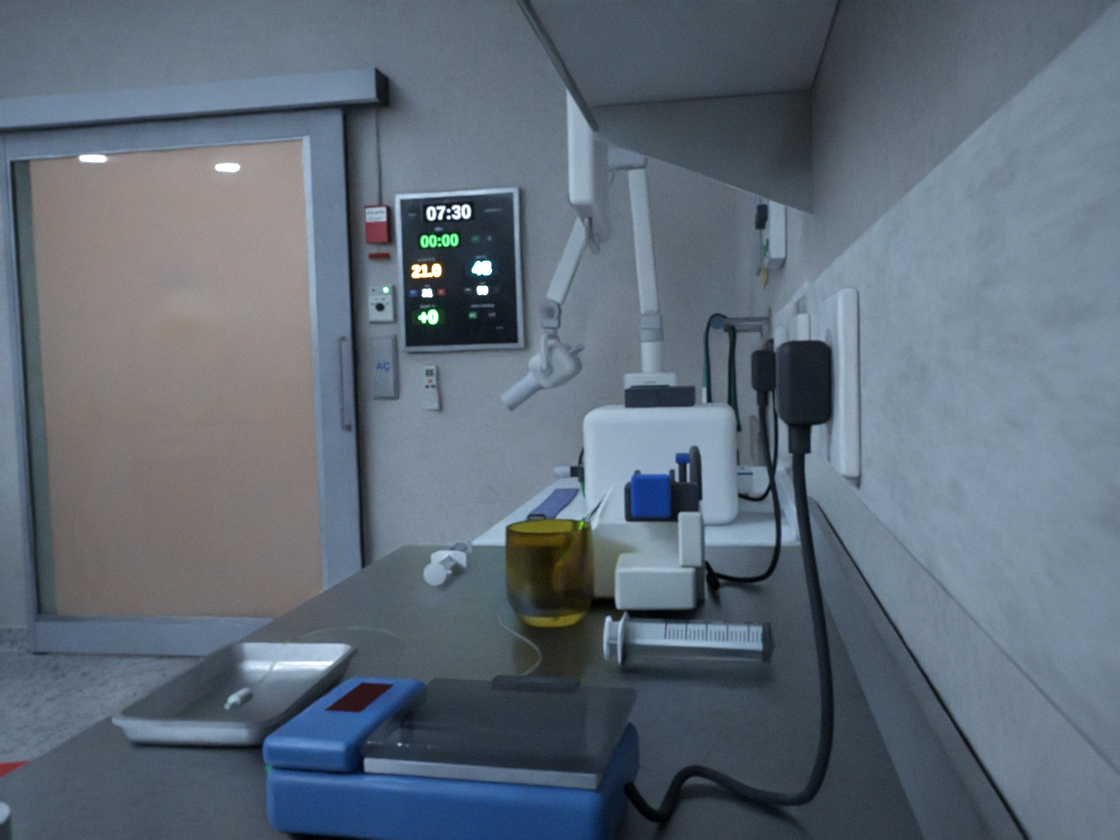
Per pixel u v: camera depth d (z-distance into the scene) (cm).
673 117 114.7
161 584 397.5
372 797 46.1
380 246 378.5
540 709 49.8
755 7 85.0
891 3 59.3
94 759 58.7
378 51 373.8
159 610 398.4
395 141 374.9
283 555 387.8
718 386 360.2
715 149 114.2
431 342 374.1
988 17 38.0
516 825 44.4
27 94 399.5
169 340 390.2
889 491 35.6
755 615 87.0
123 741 61.4
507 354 372.7
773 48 96.5
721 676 70.6
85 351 396.7
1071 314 16.5
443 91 370.6
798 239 136.9
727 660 74.3
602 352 366.6
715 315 236.4
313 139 372.5
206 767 57.0
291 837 47.8
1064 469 17.0
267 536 388.4
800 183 112.8
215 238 384.3
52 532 404.4
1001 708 38.1
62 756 59.3
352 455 377.8
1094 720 15.9
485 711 49.7
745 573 104.1
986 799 36.8
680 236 359.1
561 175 365.1
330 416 378.3
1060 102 16.9
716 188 355.9
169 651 396.2
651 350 317.1
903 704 50.6
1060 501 17.3
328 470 379.8
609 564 92.0
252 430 386.7
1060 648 17.4
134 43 390.3
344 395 376.8
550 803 44.1
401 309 375.5
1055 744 31.8
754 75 105.5
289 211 378.5
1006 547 20.7
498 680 54.9
